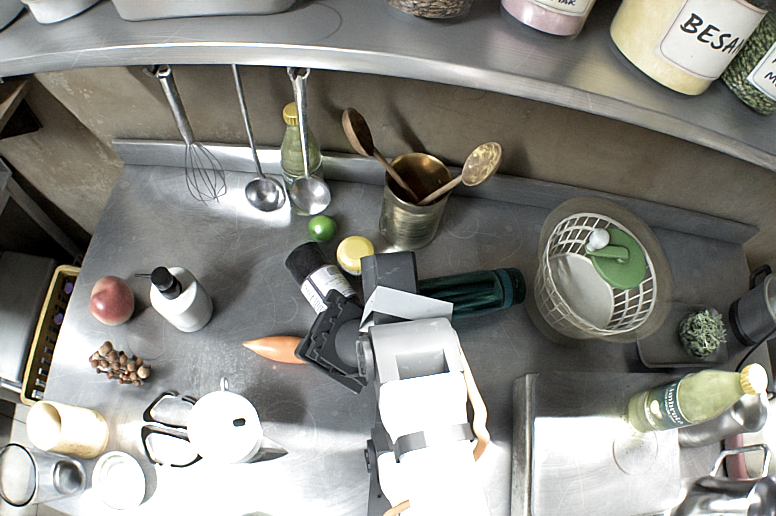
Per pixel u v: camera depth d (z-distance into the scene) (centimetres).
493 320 70.8
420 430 28.1
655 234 84.1
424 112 65.0
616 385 58.1
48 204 94.5
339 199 77.8
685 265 81.6
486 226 79.0
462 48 31.1
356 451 58.8
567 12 29.9
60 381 55.7
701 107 33.4
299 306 67.8
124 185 73.9
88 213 98.3
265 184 67.7
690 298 77.9
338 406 61.5
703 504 49.2
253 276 69.1
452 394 30.4
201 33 29.1
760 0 36.5
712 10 23.9
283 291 68.6
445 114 65.1
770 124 35.4
